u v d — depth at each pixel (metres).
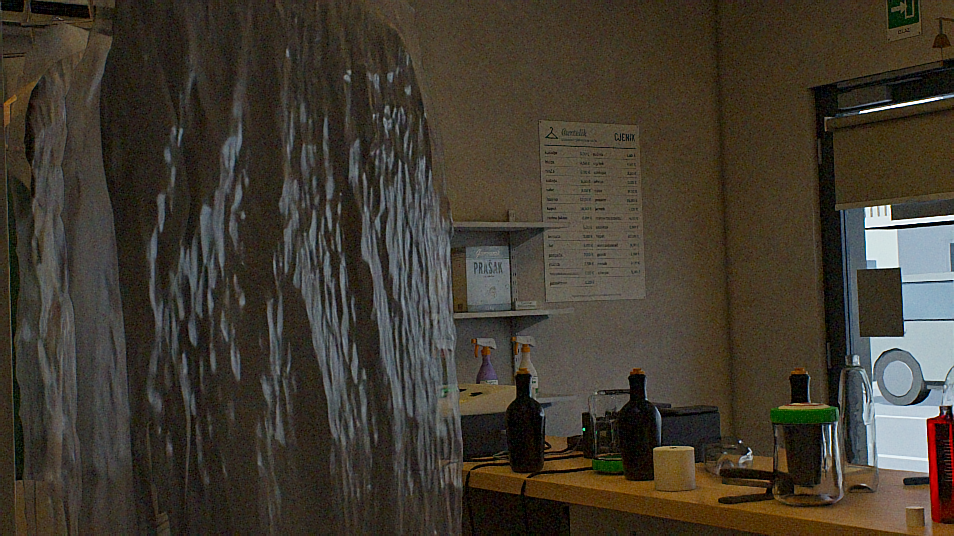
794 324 5.442
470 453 3.410
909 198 4.953
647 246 5.522
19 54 2.451
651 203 5.544
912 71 4.964
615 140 5.449
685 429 3.078
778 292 5.511
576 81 5.357
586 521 2.815
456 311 4.875
